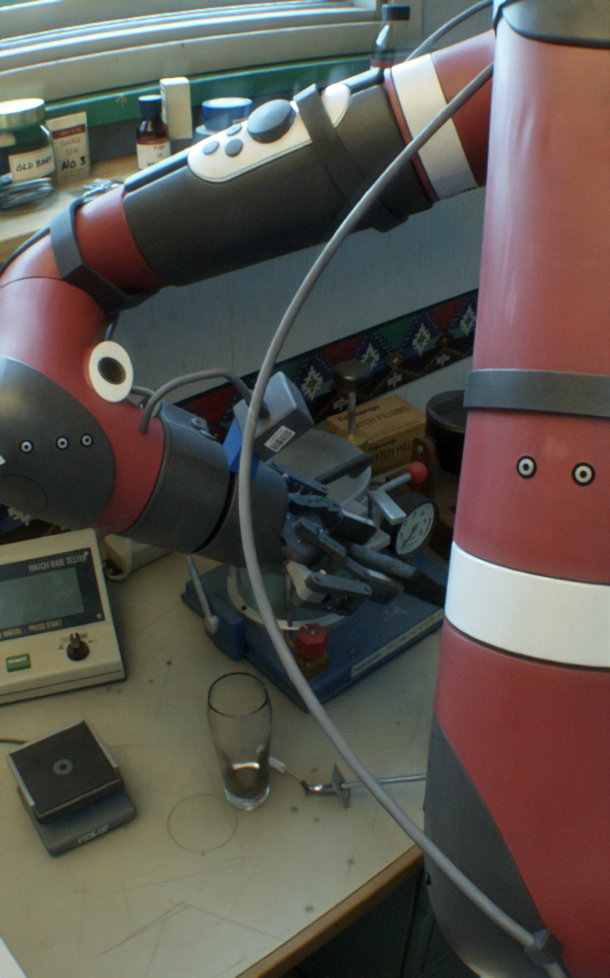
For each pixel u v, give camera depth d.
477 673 0.325
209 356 1.116
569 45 0.289
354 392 0.968
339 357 1.277
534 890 0.311
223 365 1.138
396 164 0.386
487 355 0.323
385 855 0.749
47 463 0.491
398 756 0.842
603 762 0.305
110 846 0.755
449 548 1.062
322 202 0.498
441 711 0.349
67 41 0.813
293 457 0.917
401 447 1.237
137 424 0.532
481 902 0.317
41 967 0.649
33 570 0.913
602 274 0.287
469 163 0.477
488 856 0.322
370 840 0.763
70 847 0.745
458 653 0.336
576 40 0.285
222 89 0.891
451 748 0.339
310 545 0.621
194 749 0.851
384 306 1.291
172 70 0.876
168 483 0.539
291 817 0.785
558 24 0.289
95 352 0.531
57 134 0.780
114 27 0.865
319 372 1.264
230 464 0.571
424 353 1.405
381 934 0.982
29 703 0.896
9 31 0.825
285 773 0.827
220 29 0.903
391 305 1.300
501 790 0.318
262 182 0.498
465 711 0.331
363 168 0.481
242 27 0.920
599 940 0.303
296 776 0.803
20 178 0.705
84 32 0.845
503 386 0.310
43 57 0.790
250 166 0.498
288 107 0.488
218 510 0.563
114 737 0.862
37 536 1.061
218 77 0.883
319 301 1.199
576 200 0.290
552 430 0.298
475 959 0.338
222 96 0.896
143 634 0.984
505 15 0.309
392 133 0.468
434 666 0.940
